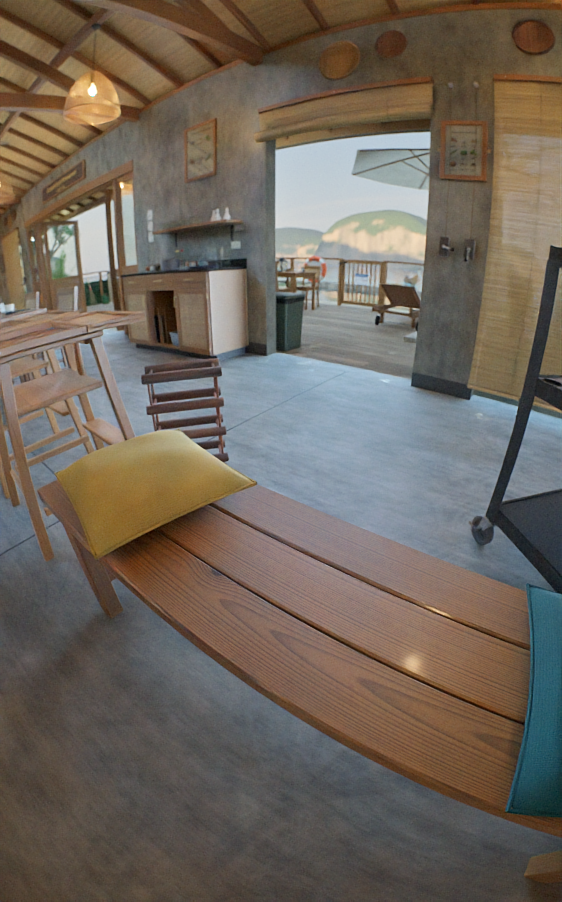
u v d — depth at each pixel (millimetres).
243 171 2896
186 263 3588
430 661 462
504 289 2139
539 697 340
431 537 1344
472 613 531
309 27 1883
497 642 477
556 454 1927
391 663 466
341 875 434
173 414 2357
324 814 554
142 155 3460
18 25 1511
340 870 444
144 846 461
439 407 2517
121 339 4727
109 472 703
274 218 3093
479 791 291
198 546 675
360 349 3994
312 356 3666
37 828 435
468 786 299
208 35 1756
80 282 6958
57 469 1737
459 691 415
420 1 1387
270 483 1668
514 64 1375
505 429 2219
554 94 1324
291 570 628
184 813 541
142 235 4004
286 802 579
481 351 2413
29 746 602
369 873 433
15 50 1745
